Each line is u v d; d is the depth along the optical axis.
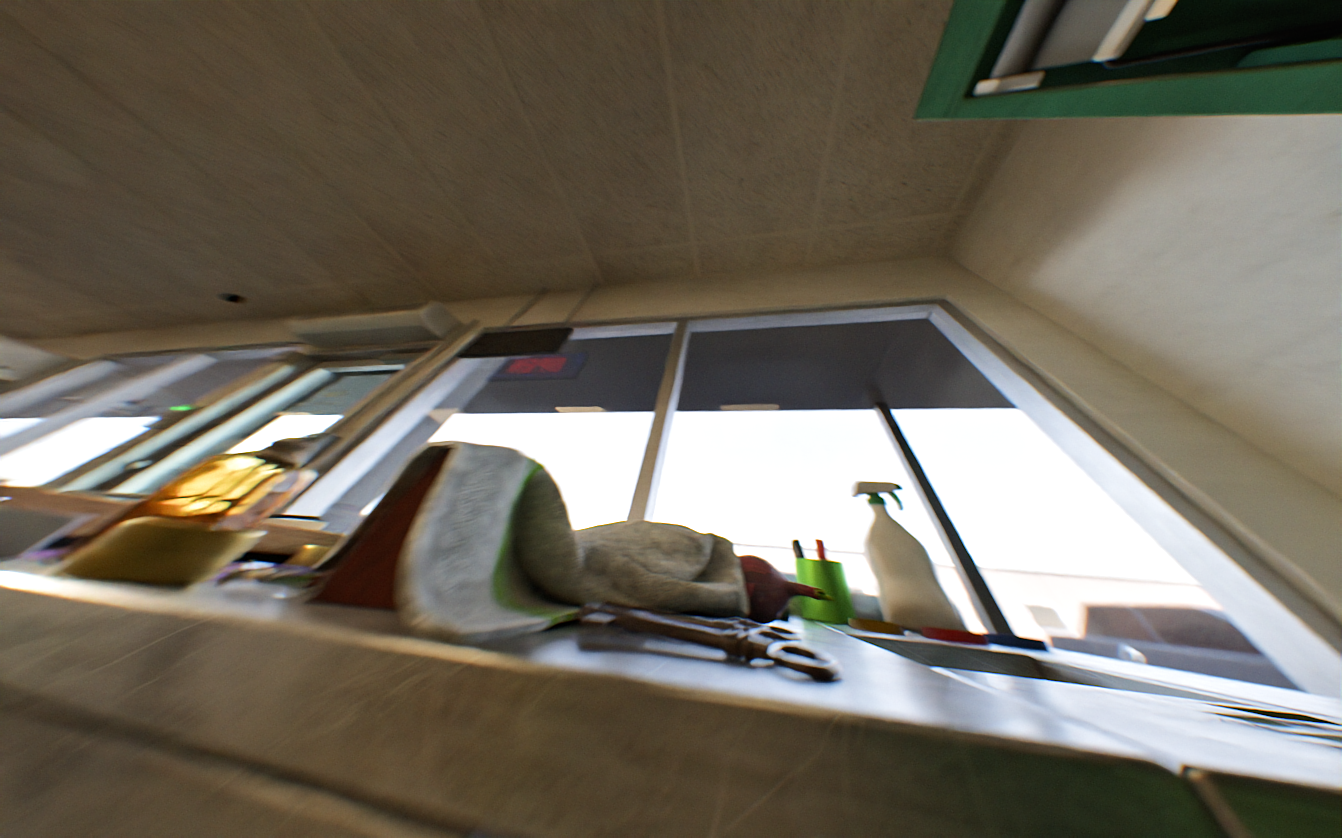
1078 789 0.063
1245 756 0.071
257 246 1.909
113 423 1.591
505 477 0.205
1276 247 0.622
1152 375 0.815
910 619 0.422
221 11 1.077
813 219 1.493
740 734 0.075
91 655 0.111
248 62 1.185
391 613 0.148
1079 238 0.977
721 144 1.277
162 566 0.166
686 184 1.410
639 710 0.081
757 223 1.535
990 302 1.207
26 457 1.451
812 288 1.519
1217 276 0.699
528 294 2.041
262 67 1.194
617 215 1.562
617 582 0.207
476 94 1.209
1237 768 0.064
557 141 1.318
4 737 0.100
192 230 1.850
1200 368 0.730
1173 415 0.734
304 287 2.164
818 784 0.068
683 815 0.067
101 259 2.109
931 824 0.062
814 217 1.485
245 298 2.318
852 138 1.226
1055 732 0.074
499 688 0.088
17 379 2.027
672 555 0.276
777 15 0.983
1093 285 0.942
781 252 1.654
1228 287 0.684
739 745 0.074
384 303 2.240
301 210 1.683
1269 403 0.636
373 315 1.605
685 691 0.082
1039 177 1.098
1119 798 0.062
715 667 0.105
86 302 2.520
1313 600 0.485
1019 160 1.172
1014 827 0.061
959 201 1.376
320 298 2.250
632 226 1.603
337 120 1.319
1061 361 0.917
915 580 0.456
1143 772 0.063
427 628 0.105
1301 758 0.073
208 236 1.877
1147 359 0.823
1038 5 0.408
